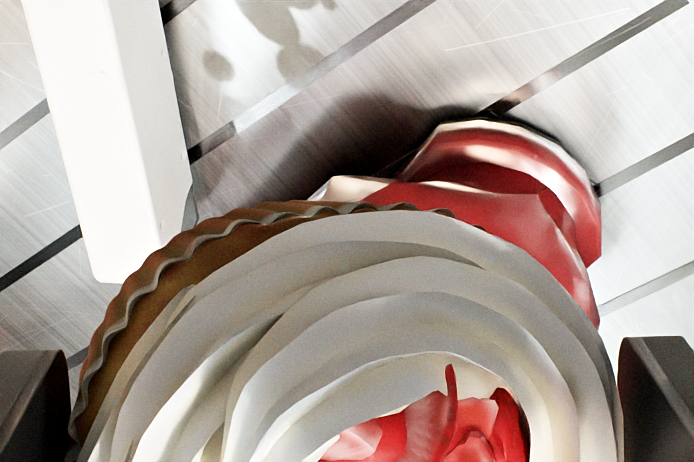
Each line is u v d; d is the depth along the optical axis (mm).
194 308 132
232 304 133
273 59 418
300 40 412
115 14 368
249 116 434
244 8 407
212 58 421
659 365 142
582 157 420
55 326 513
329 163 440
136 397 133
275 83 424
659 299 451
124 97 380
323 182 445
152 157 404
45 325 514
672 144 411
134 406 134
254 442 125
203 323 133
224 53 420
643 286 448
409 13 399
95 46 370
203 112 436
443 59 407
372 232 139
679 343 148
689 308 451
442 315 132
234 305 133
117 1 369
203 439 128
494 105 414
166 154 417
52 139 455
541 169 403
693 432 125
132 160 393
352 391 125
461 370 135
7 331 520
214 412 130
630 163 419
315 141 435
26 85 443
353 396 125
